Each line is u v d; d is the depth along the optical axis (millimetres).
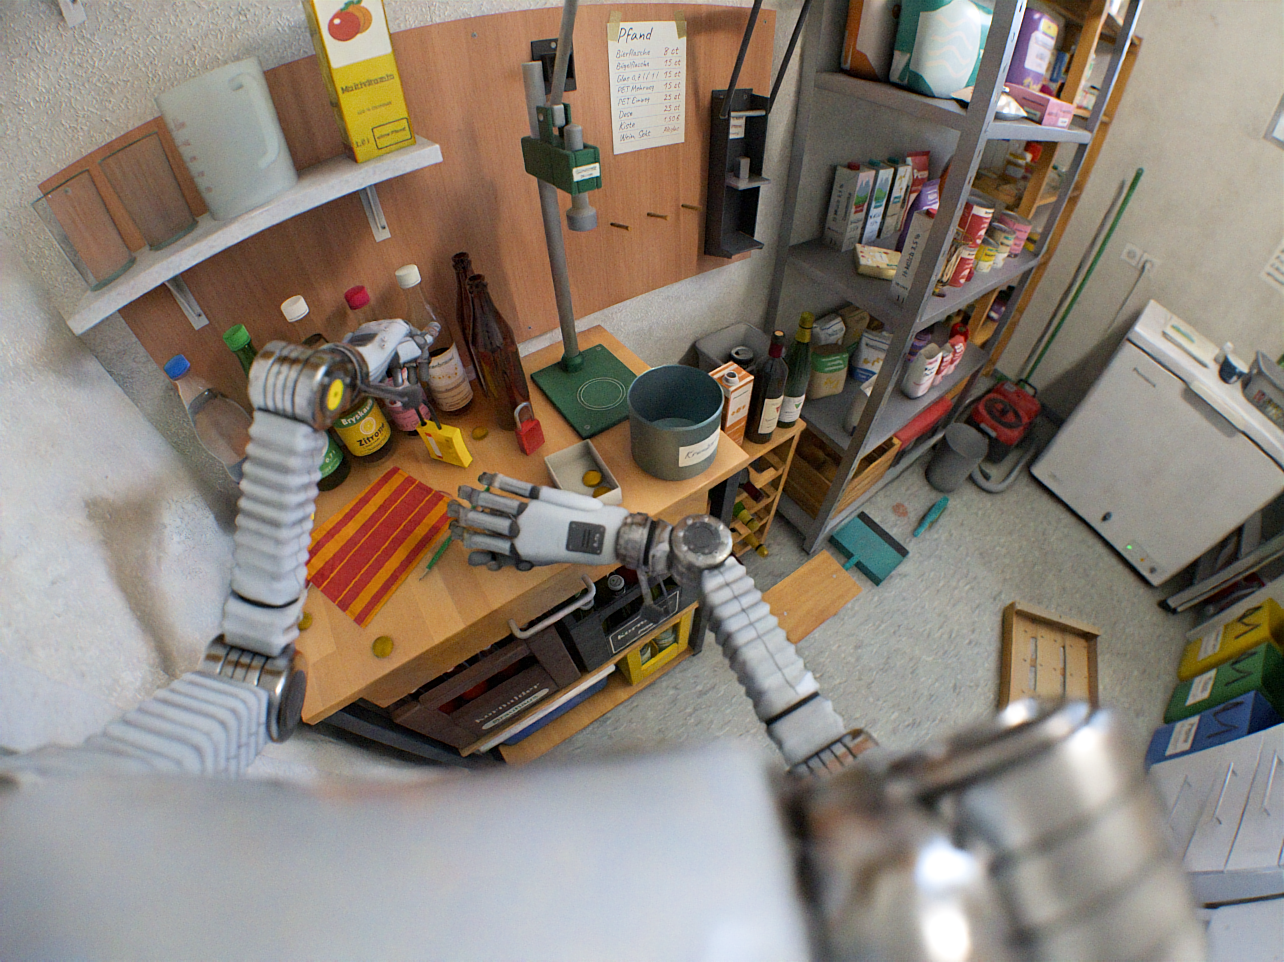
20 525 222
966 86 685
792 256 1074
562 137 508
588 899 50
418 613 572
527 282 773
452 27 430
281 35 331
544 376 826
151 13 224
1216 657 1089
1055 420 2064
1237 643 1012
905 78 665
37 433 269
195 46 279
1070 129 794
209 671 307
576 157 471
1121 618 1426
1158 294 1363
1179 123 961
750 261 1081
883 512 1763
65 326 343
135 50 238
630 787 82
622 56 575
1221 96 778
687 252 936
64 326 341
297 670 368
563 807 71
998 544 1660
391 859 50
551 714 1223
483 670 695
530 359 876
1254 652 899
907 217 1000
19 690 165
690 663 1434
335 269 560
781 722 406
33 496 247
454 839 57
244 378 563
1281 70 552
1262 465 940
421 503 675
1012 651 1335
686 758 99
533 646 738
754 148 806
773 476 1325
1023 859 74
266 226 367
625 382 812
